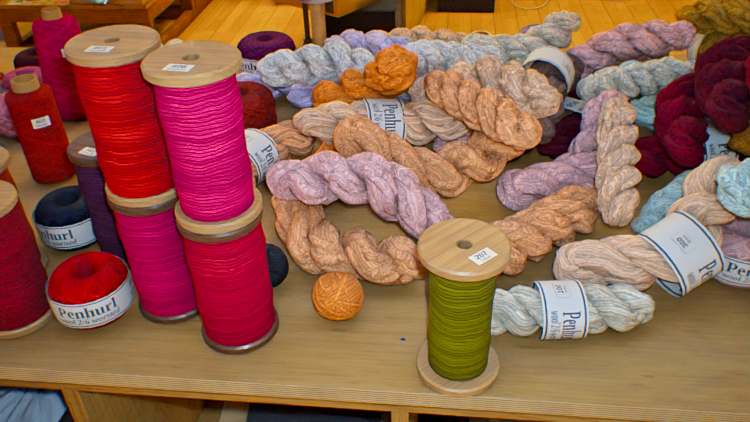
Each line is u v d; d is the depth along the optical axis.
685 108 0.845
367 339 0.702
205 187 0.581
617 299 0.672
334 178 0.739
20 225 0.682
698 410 0.617
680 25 1.092
